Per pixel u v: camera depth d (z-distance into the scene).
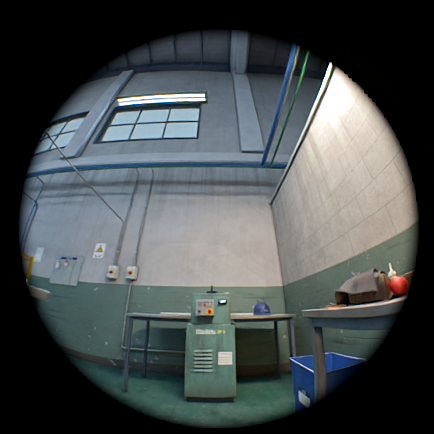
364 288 0.586
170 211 3.214
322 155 1.626
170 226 3.080
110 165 3.139
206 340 1.605
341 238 1.378
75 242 2.911
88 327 2.326
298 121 4.555
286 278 2.538
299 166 2.135
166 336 2.334
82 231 3.008
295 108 4.866
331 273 1.498
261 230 3.073
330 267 1.517
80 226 3.051
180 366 2.171
